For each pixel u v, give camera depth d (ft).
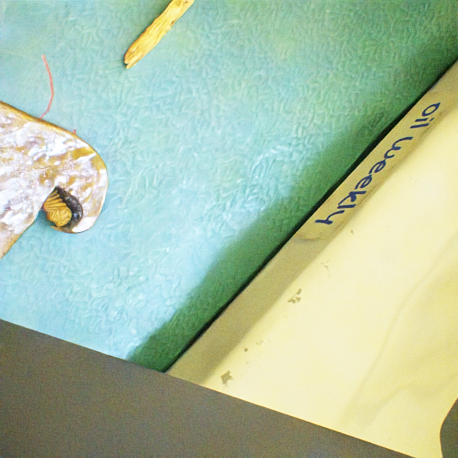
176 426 0.214
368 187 0.962
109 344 0.914
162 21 0.902
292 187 0.996
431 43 1.065
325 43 1.003
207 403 0.224
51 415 0.203
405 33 1.049
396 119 1.050
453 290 0.981
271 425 0.227
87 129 0.892
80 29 0.883
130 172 0.913
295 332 0.898
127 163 0.911
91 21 0.887
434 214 0.964
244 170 0.969
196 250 0.950
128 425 0.209
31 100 0.866
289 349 0.896
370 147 1.037
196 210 0.947
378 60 1.035
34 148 0.844
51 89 0.873
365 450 0.232
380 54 1.035
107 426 0.206
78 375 0.216
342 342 0.923
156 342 0.936
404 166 0.961
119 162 0.908
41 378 0.210
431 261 0.966
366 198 0.953
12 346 0.215
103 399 0.212
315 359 0.910
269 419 0.228
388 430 0.954
